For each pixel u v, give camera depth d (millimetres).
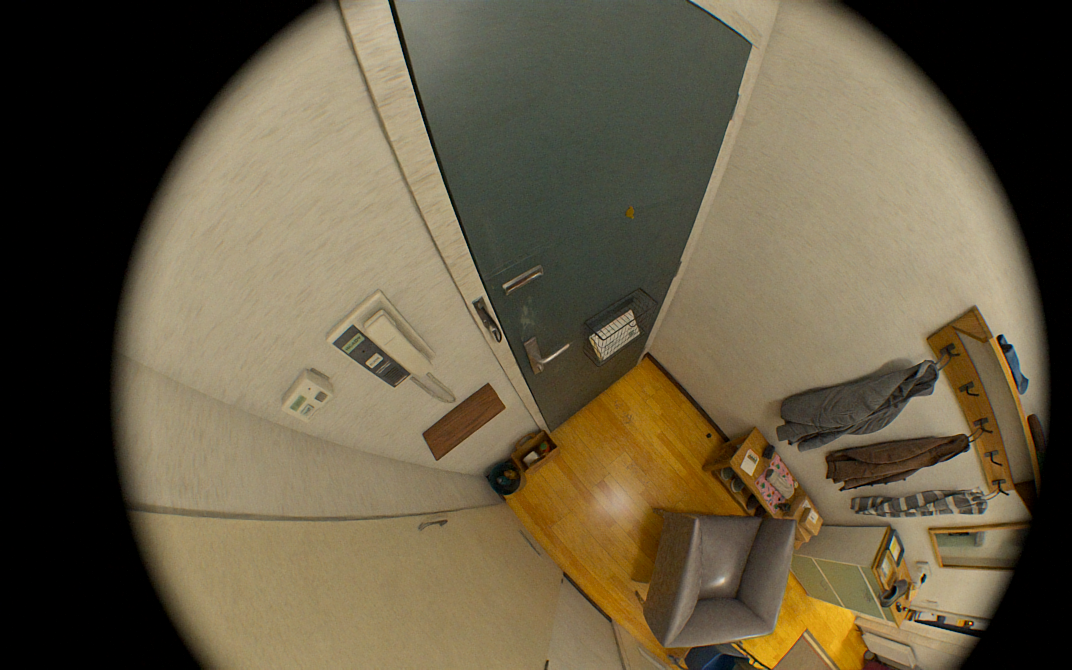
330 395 343
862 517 810
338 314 297
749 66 215
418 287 394
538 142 287
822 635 998
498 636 459
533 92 200
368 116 116
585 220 514
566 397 1458
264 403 242
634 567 1485
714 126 405
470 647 352
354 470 486
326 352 319
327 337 291
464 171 264
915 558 421
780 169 472
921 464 365
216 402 140
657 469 1751
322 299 255
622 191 494
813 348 806
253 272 130
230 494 119
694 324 1410
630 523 1609
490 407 788
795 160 406
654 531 1583
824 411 766
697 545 928
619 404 1934
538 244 493
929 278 233
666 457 1783
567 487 1705
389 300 356
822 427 799
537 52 140
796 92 222
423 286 401
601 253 656
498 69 145
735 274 959
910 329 363
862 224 358
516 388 958
